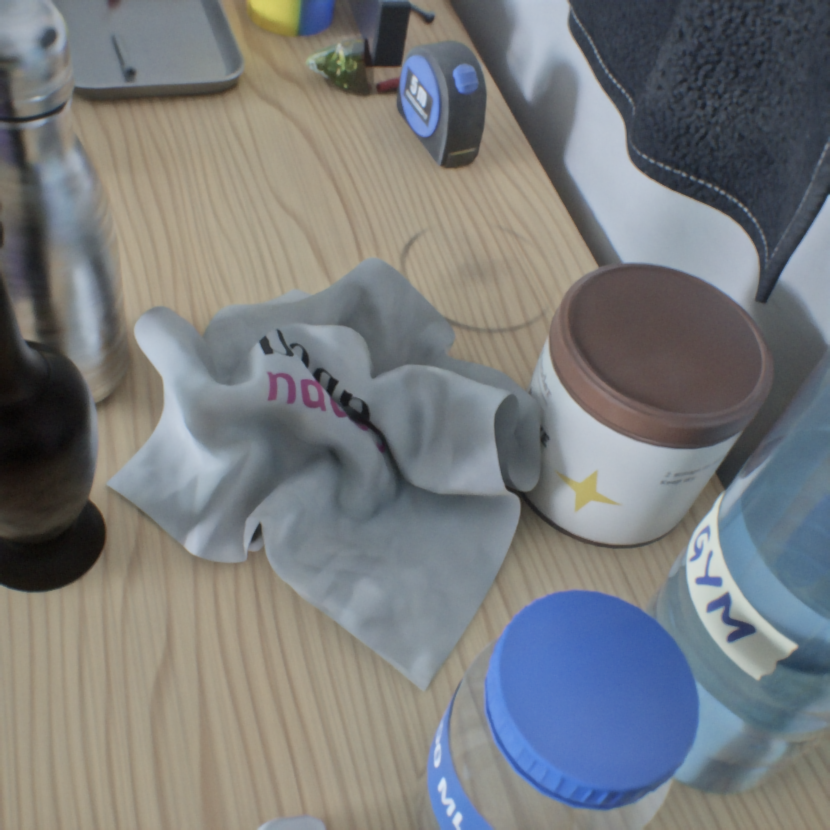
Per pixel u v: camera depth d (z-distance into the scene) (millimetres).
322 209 655
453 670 468
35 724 424
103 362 503
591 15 463
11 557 458
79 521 474
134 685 440
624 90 449
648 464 467
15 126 396
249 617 469
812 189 348
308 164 682
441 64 664
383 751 440
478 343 602
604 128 675
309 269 619
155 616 462
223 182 656
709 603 378
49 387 386
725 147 401
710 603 378
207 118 695
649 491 484
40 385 383
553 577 508
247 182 660
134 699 437
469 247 655
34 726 423
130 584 470
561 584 507
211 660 453
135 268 596
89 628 453
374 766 435
